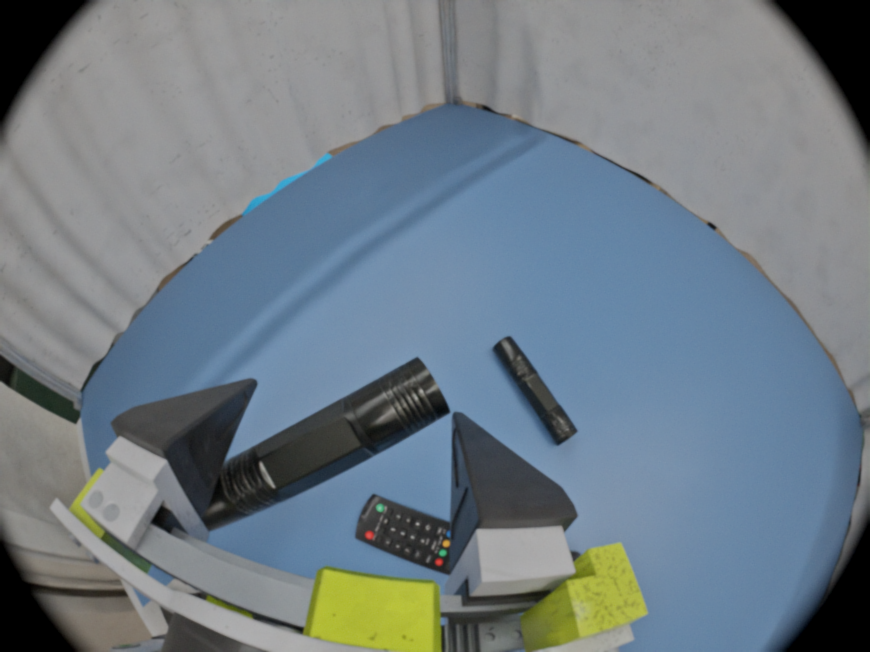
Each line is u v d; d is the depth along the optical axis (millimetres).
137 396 335
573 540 233
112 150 228
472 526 65
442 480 276
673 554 201
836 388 215
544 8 334
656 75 306
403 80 563
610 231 414
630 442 272
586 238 408
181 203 397
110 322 371
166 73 222
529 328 346
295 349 355
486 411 305
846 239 140
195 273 443
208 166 396
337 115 526
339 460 100
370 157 549
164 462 56
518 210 441
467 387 319
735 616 119
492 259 397
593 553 56
